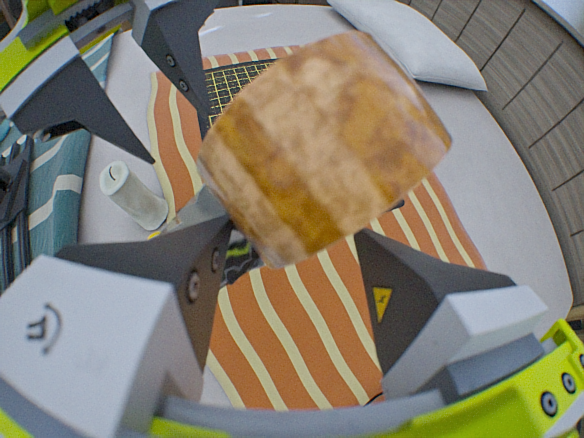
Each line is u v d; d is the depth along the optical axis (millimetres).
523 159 540
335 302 306
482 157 478
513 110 516
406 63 470
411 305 53
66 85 51
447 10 560
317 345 281
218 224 78
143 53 479
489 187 441
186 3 71
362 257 90
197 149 369
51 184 296
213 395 241
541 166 476
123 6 61
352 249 337
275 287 304
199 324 52
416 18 516
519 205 443
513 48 406
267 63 480
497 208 421
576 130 310
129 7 63
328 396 255
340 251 334
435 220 377
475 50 552
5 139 319
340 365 274
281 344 277
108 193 209
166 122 384
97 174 330
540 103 405
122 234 301
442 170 430
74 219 271
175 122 386
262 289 301
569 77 265
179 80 95
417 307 50
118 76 435
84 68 54
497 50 468
